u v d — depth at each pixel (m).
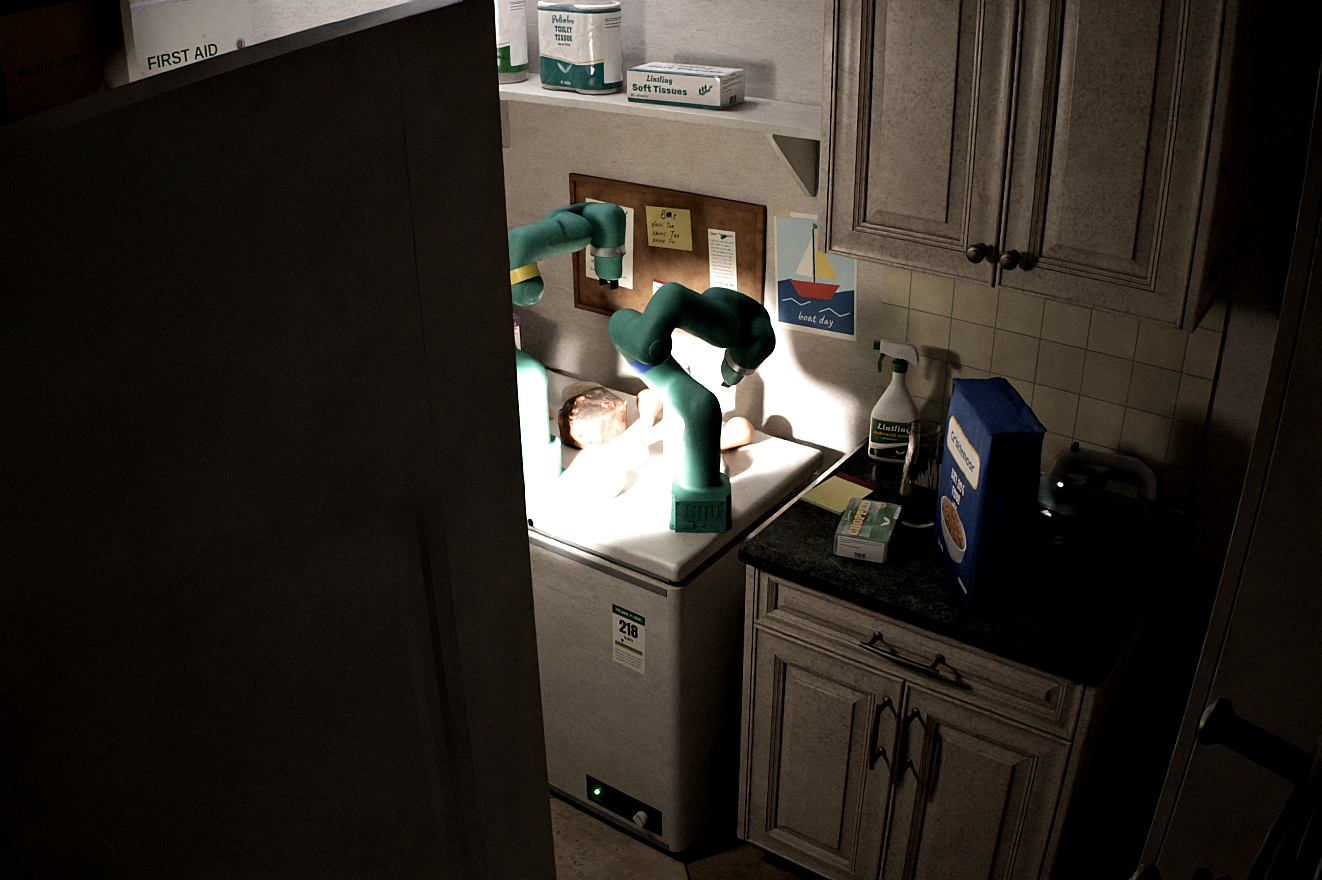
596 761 2.755
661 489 2.616
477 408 0.712
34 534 0.372
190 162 0.427
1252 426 2.193
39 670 0.382
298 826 0.563
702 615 2.477
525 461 2.585
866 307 2.631
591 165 2.943
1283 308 1.006
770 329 2.378
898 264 2.151
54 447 0.377
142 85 0.425
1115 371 2.322
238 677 0.502
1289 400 1.031
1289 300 1.000
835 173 2.161
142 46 2.175
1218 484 2.281
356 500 0.590
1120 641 1.995
